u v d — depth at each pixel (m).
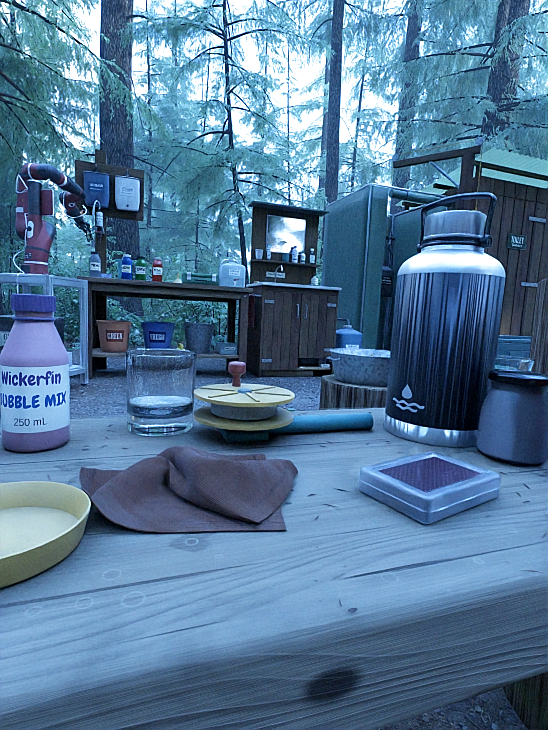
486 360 0.482
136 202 3.680
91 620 0.194
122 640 0.183
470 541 0.280
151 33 7.284
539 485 0.384
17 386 0.390
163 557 0.245
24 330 0.395
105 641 0.182
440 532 0.290
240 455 0.404
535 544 0.280
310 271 4.395
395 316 0.529
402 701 0.222
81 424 0.506
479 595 0.233
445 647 0.227
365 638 0.208
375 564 0.249
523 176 4.847
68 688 0.164
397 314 0.522
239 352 3.720
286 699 0.197
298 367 3.977
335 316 4.005
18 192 2.804
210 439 0.473
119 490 0.307
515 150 8.415
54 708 0.161
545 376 0.429
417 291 0.489
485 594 0.235
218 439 0.474
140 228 15.643
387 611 0.215
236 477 0.312
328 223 5.157
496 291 0.474
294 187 8.425
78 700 0.164
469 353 0.473
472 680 0.238
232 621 0.198
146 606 0.205
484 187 4.482
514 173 4.639
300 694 0.199
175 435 0.481
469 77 10.633
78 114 10.288
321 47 7.479
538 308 1.299
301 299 3.872
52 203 2.715
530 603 0.246
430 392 0.485
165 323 3.586
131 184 3.637
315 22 14.521
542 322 1.250
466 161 4.330
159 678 0.175
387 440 0.502
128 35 7.268
